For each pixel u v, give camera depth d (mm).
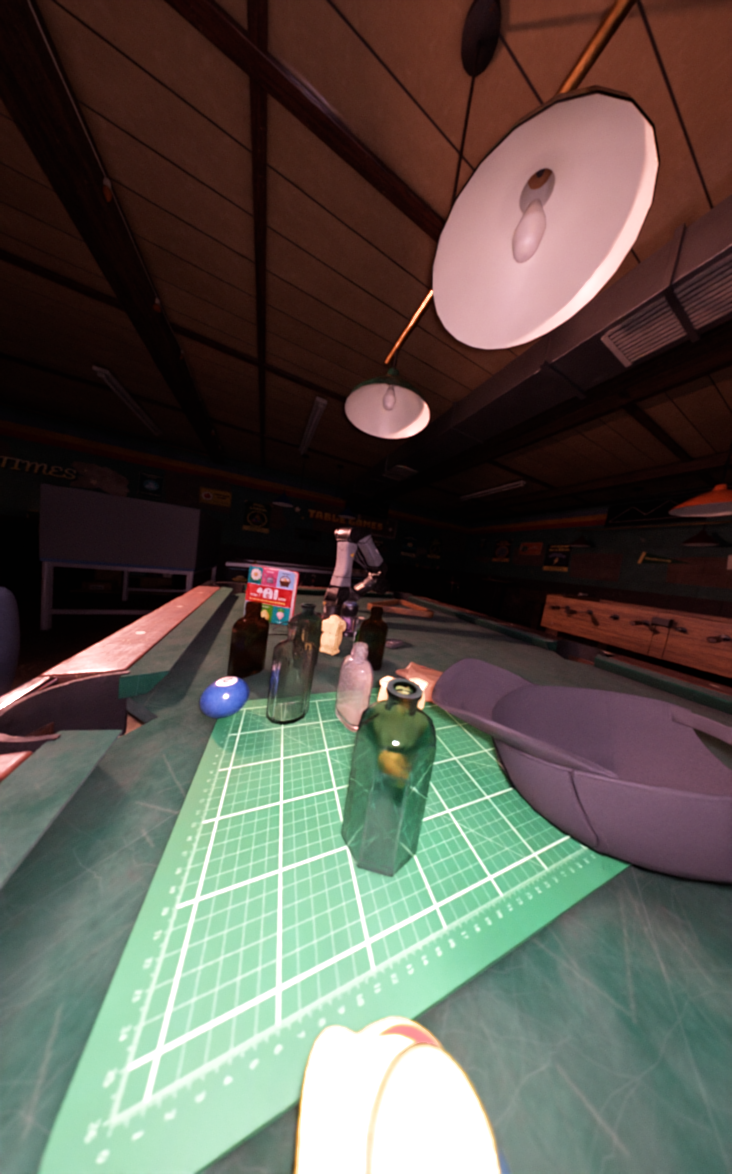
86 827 185
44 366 2201
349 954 138
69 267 1339
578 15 611
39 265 1346
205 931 140
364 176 893
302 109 773
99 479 3374
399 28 649
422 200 945
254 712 332
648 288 993
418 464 2835
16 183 1030
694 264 885
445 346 1555
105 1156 87
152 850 176
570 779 184
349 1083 91
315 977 129
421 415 972
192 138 864
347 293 1310
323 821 205
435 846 196
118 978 122
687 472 2533
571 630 1928
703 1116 107
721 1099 111
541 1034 122
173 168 939
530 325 571
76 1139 89
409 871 178
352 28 655
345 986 127
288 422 2679
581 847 208
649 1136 102
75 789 182
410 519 5653
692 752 241
